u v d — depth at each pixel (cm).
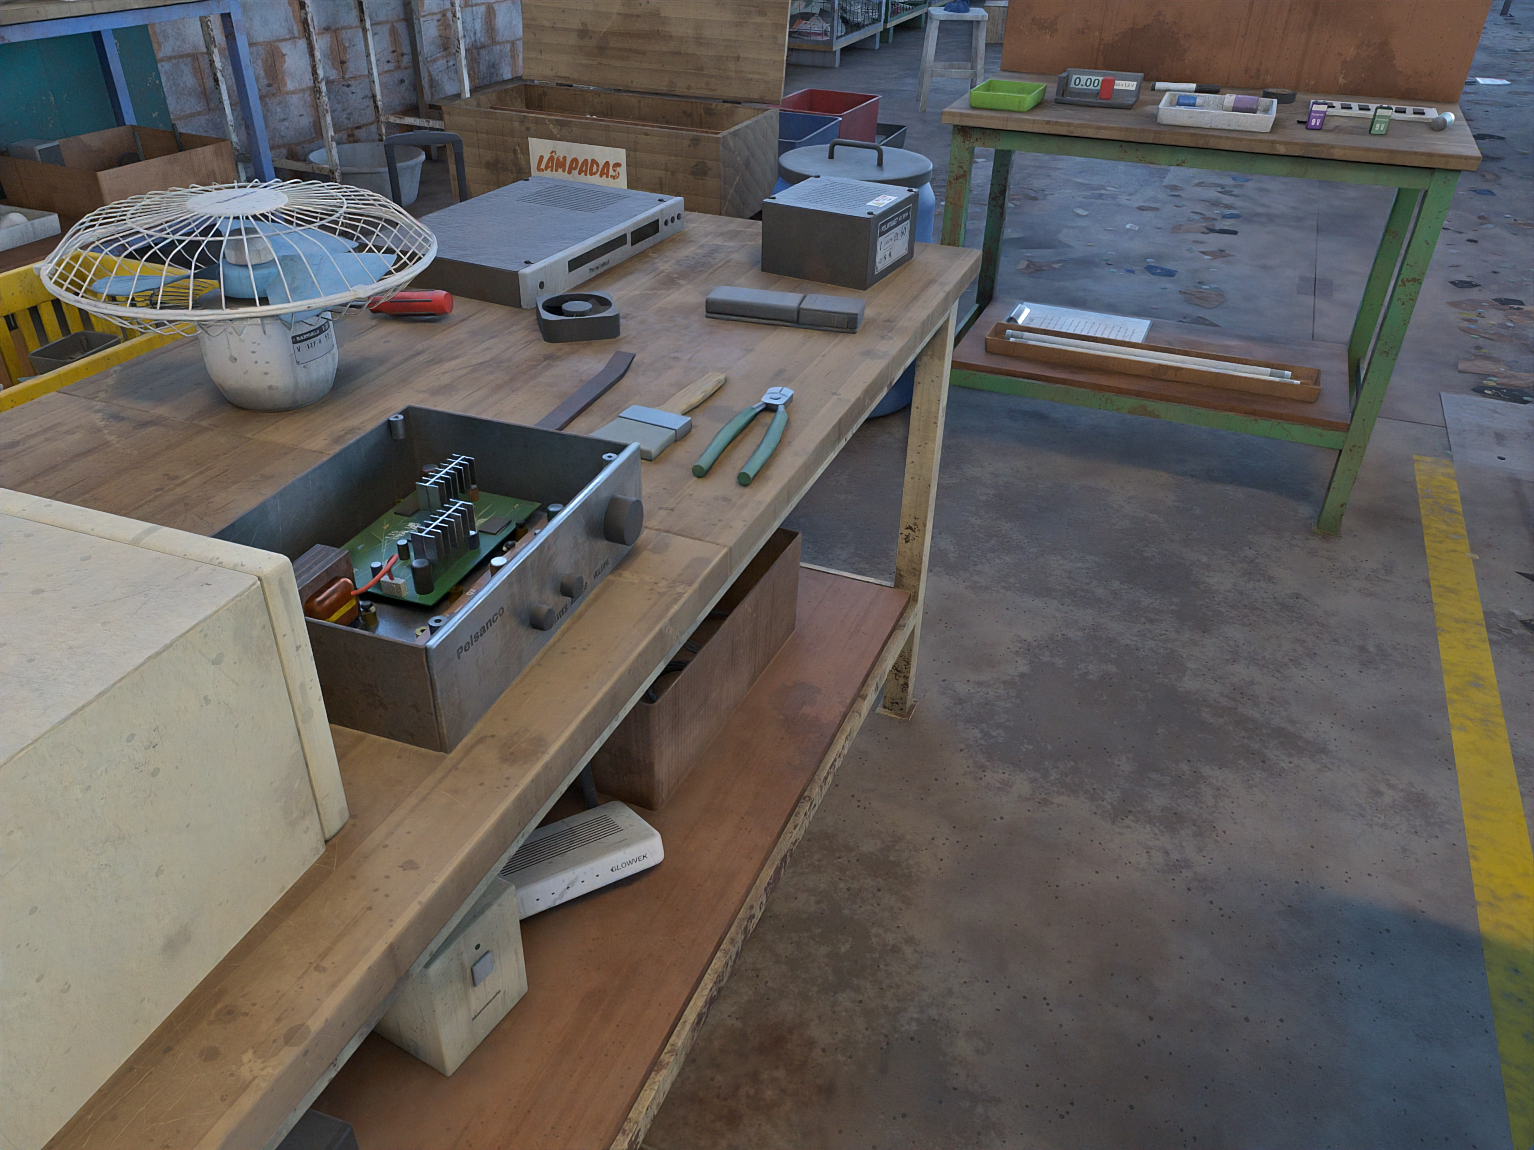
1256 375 240.0
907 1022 138.6
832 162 265.5
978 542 233.7
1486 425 283.4
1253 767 178.0
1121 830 166.1
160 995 51.1
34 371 160.6
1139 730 184.9
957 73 591.7
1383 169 204.2
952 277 141.3
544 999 112.5
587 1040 108.8
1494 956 148.8
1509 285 374.6
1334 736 184.6
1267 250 404.3
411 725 66.4
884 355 119.6
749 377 114.1
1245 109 220.0
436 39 500.2
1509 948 150.0
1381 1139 127.7
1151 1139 126.9
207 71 397.6
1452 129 214.2
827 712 150.0
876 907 153.3
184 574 51.6
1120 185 478.2
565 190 156.1
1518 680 198.0
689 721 135.9
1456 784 175.8
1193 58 249.2
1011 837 164.5
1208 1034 138.1
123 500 91.1
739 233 155.5
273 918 56.6
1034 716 187.4
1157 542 234.8
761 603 148.9
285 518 78.5
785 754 143.0
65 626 48.1
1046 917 152.5
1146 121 218.4
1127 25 250.9
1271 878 159.0
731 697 147.4
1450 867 161.5
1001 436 275.6
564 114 291.7
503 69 547.7
